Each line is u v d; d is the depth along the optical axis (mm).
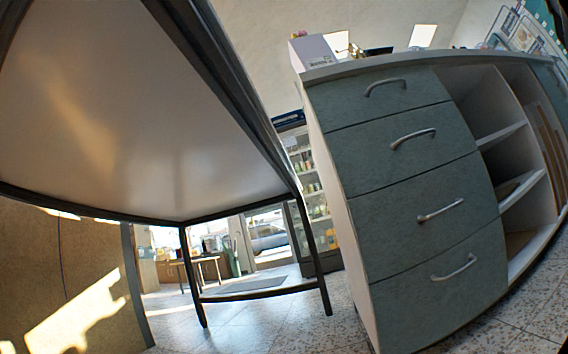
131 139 343
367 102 478
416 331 299
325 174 711
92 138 288
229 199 957
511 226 492
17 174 226
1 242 178
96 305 512
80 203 531
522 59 338
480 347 180
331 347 564
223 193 844
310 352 567
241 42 2153
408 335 302
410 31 2168
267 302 1427
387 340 313
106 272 651
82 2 83
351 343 547
